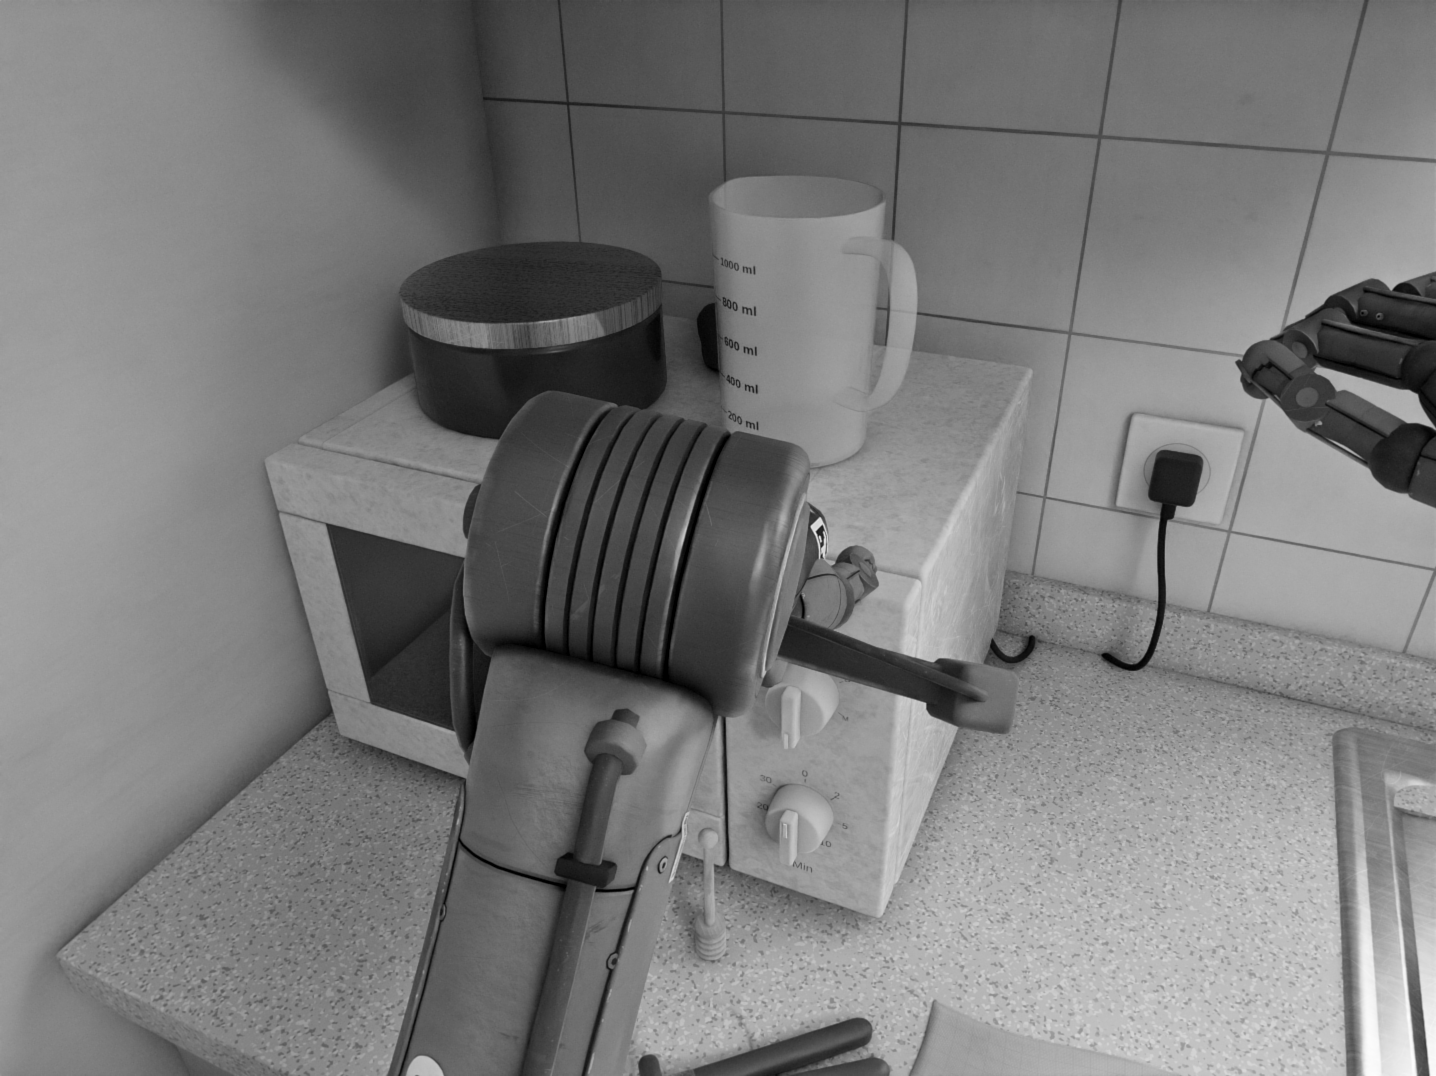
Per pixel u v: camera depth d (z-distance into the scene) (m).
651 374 0.774
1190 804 0.799
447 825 0.795
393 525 0.706
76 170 0.629
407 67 0.864
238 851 0.776
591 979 0.235
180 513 0.749
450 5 0.895
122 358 0.683
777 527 0.241
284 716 0.885
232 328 0.758
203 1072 0.814
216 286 0.738
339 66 0.798
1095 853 0.761
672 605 0.242
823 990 0.670
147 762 0.765
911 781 0.688
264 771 0.848
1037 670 0.939
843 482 0.680
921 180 0.833
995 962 0.685
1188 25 0.709
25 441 0.634
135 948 0.705
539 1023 0.225
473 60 0.936
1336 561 0.842
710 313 0.827
